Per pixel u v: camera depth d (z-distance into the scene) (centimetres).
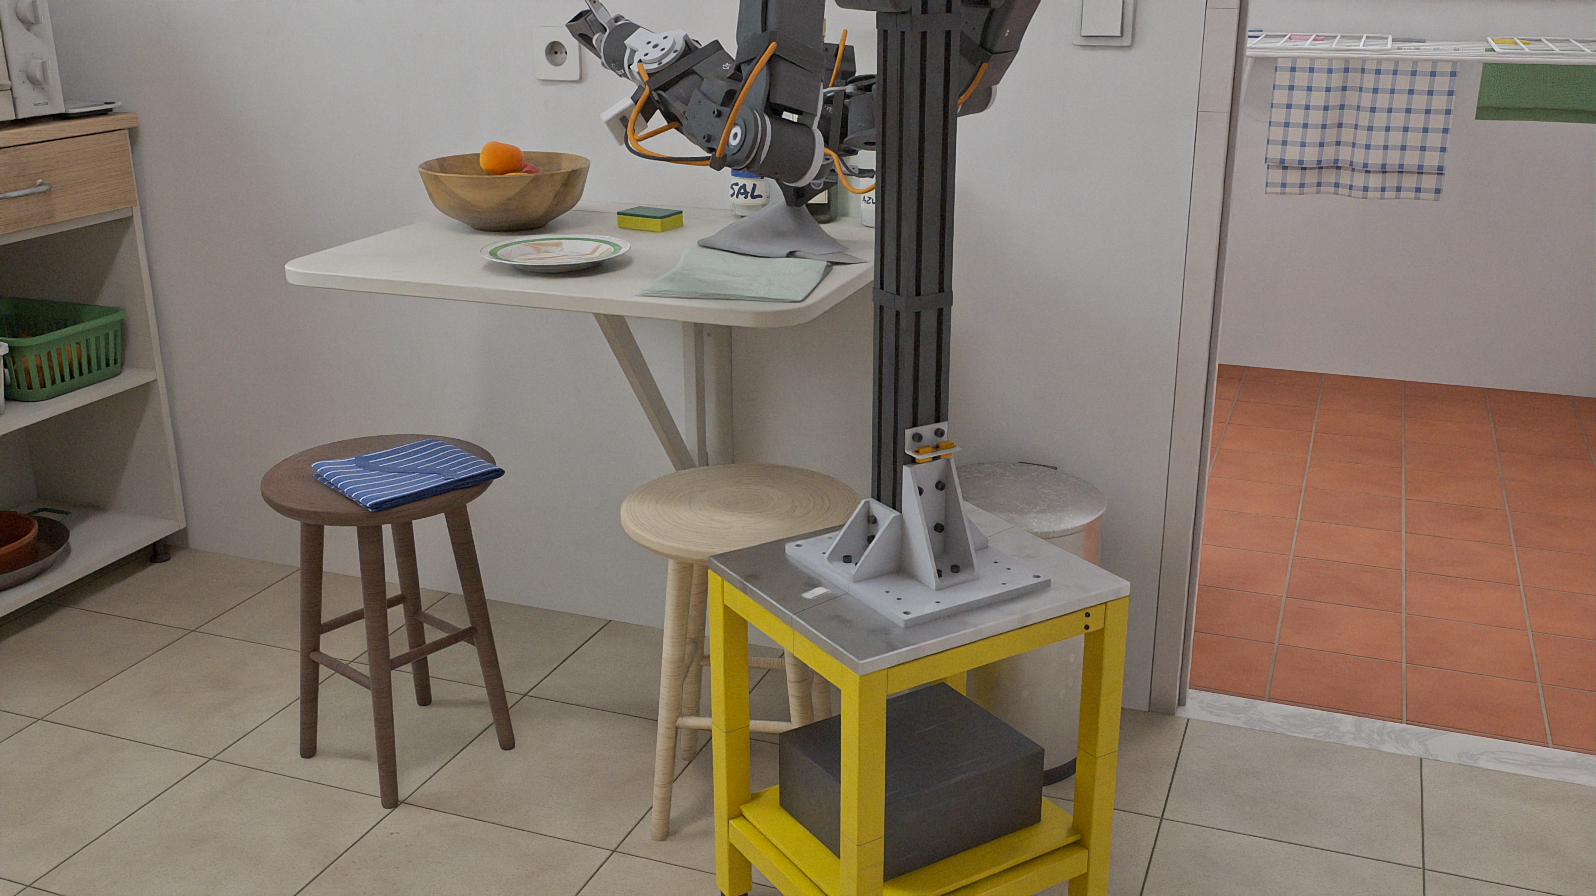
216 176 268.0
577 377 253.5
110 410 289.1
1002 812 174.4
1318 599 273.4
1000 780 172.7
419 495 198.2
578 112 238.1
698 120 141.7
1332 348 411.0
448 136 248.1
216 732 229.5
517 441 262.0
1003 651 158.8
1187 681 234.3
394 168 253.8
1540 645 255.4
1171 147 207.0
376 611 202.8
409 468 206.5
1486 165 383.3
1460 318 396.8
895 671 151.3
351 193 258.6
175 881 193.4
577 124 238.8
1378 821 205.1
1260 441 358.5
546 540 266.3
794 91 136.7
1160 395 218.2
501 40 239.1
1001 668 206.8
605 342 249.4
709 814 207.5
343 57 250.7
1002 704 208.6
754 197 223.9
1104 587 164.9
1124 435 222.0
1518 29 371.4
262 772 218.5
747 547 176.1
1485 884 191.4
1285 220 405.1
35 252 283.5
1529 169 380.1
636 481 255.6
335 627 219.0
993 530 180.8
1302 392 396.4
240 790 213.9
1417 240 394.7
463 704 237.5
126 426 288.9
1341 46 355.3
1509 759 220.3
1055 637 162.4
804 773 175.1
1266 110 398.3
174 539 299.6
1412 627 262.2
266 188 264.8
